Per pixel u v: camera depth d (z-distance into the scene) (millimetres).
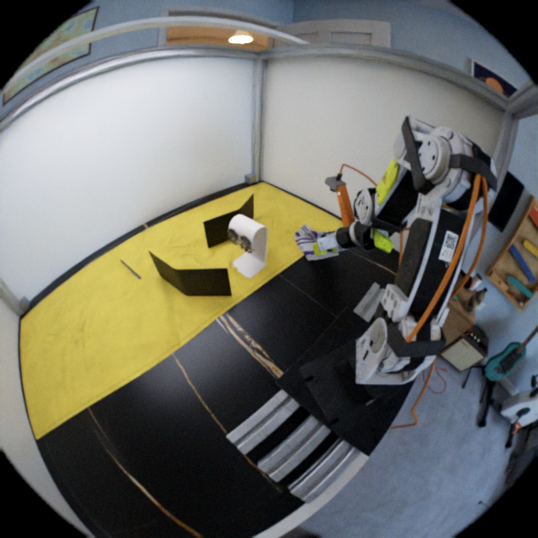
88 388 250
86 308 379
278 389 313
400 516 315
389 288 201
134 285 445
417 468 583
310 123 566
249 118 670
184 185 673
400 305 172
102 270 472
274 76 518
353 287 479
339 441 225
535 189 310
